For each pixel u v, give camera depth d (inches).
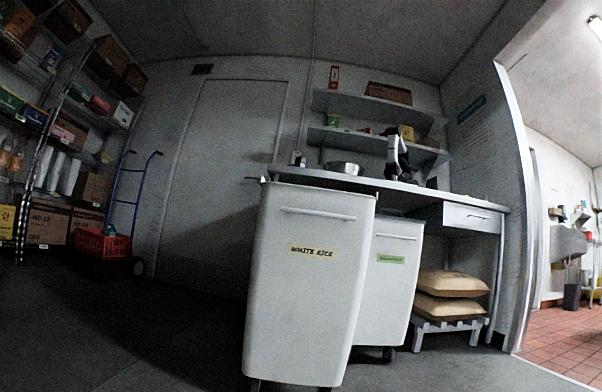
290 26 62.56
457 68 61.07
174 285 65.46
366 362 34.30
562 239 57.03
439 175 69.53
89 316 27.21
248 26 63.36
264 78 75.97
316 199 22.85
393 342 32.47
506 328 33.30
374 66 75.65
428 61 64.80
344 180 40.47
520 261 34.46
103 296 37.84
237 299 64.03
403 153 55.38
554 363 19.34
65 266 44.62
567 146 69.77
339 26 59.78
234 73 76.79
